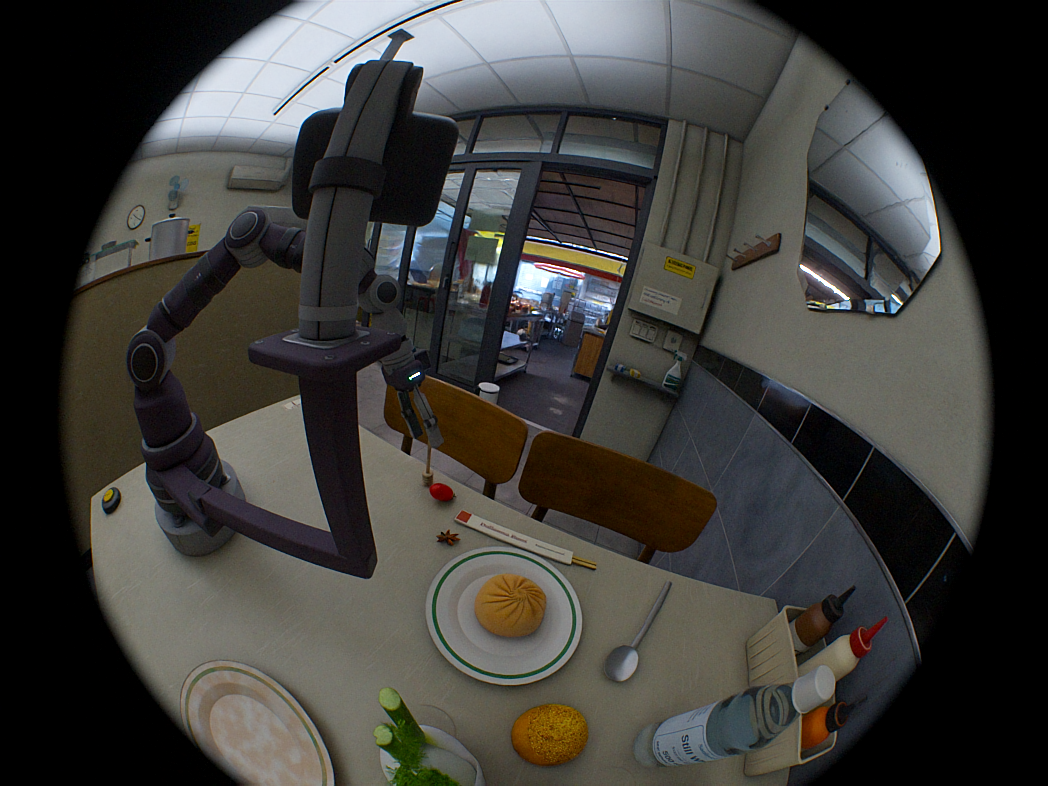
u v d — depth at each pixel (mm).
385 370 303
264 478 332
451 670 204
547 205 4469
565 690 203
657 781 82
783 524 406
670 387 1705
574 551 399
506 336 3326
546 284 11778
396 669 186
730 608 310
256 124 809
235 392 914
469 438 709
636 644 250
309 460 410
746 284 981
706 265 1362
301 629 178
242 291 782
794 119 298
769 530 446
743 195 1051
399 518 374
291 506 314
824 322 411
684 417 1478
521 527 423
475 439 700
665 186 1349
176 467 146
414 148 94
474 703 175
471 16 386
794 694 53
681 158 1214
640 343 1800
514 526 422
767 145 613
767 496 507
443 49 680
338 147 60
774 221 686
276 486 331
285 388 1221
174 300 115
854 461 255
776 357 647
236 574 183
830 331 386
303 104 882
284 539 153
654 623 292
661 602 317
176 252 402
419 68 51
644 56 564
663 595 330
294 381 1269
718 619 293
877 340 224
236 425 400
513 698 188
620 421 2034
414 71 51
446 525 389
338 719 110
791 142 396
